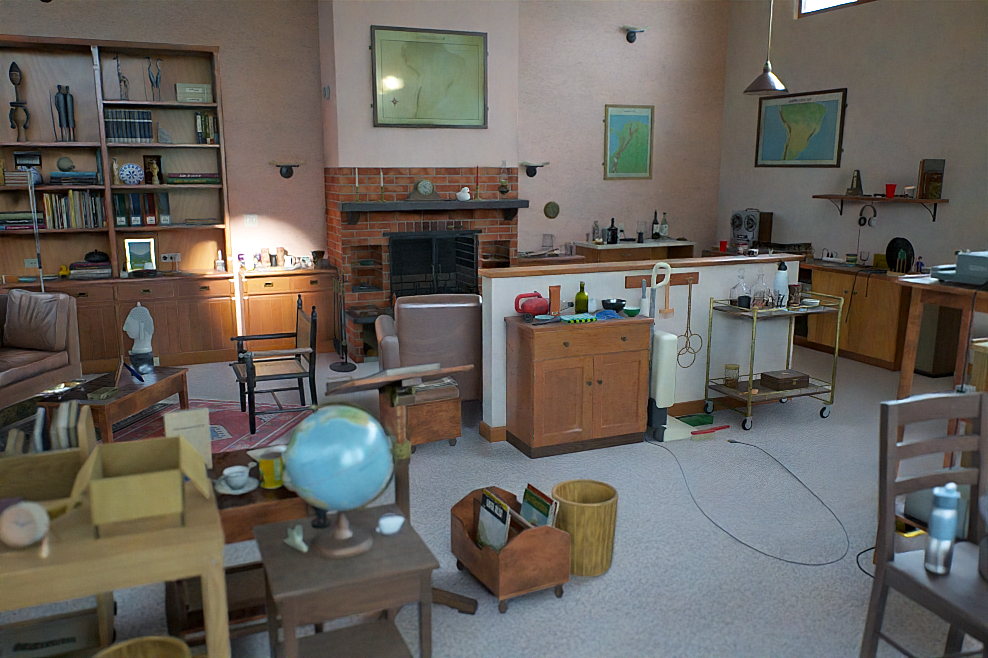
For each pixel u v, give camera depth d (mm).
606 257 8306
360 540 2369
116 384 4974
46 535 2093
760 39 8502
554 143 8383
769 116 8458
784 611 3075
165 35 6795
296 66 7250
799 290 5198
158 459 2365
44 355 5659
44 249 6734
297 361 5527
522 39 8035
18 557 1975
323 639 2602
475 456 4731
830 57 7672
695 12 8747
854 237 7583
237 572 3017
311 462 2203
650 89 8707
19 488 2354
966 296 2990
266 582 2514
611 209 8796
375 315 6965
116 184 6570
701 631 2943
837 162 7663
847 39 7474
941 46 6615
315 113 7390
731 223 8628
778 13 8238
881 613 2564
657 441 4990
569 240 8665
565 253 8540
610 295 5126
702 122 9045
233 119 7127
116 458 2322
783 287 5420
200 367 6850
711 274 5406
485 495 3261
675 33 8699
